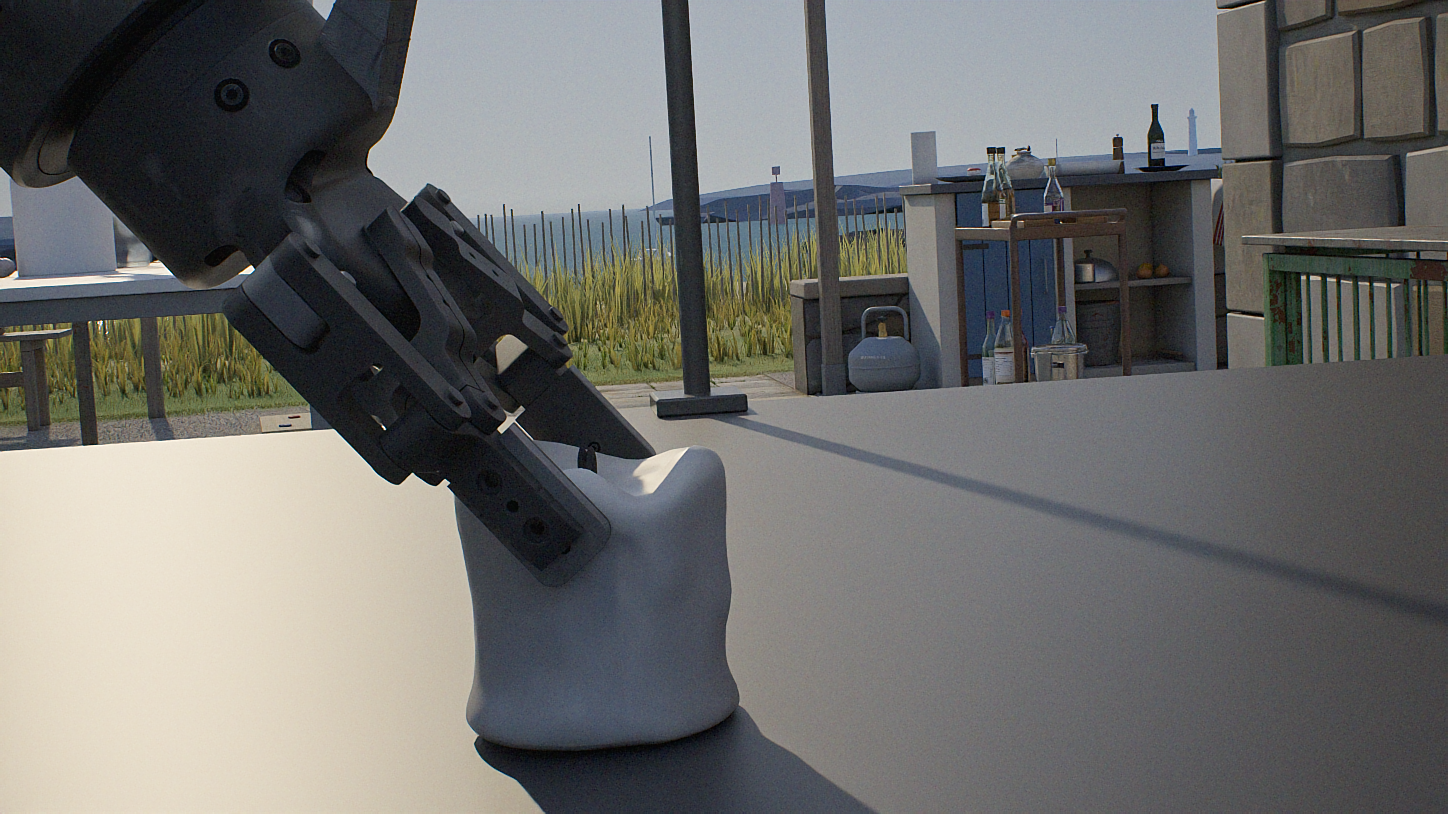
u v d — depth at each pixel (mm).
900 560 757
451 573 784
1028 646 604
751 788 475
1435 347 3224
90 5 474
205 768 518
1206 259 8558
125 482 1130
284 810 477
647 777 489
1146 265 8915
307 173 503
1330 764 466
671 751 511
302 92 496
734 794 471
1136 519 818
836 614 666
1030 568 727
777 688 570
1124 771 471
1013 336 6797
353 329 463
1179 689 543
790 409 1320
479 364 571
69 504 1049
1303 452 984
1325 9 3535
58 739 557
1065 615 645
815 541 810
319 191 506
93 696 607
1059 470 970
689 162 1322
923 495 916
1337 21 3521
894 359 8400
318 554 846
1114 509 846
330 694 593
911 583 712
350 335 463
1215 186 8715
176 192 494
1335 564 702
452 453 480
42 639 698
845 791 468
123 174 498
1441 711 506
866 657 602
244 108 490
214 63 490
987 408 1260
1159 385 1340
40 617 739
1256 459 969
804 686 571
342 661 637
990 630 629
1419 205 3240
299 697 591
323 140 496
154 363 9595
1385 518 787
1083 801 450
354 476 1099
